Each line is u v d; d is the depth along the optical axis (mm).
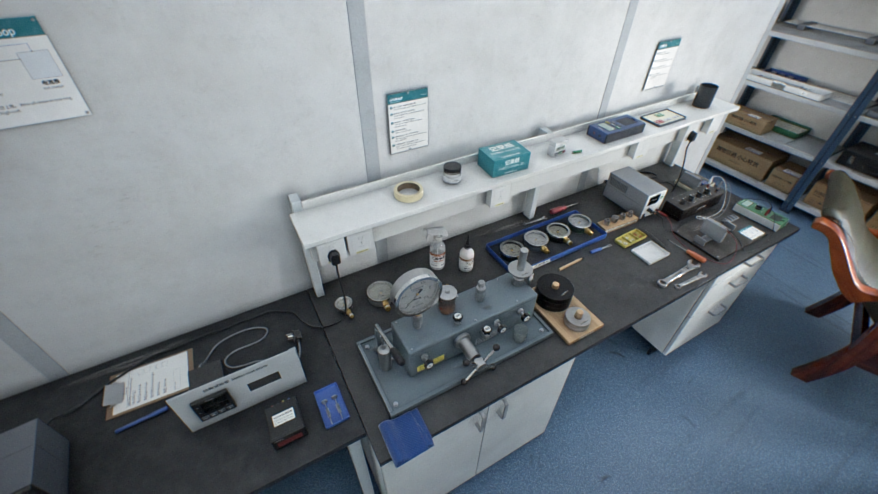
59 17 842
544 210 2033
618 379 2260
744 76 2313
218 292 1427
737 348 2421
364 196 1381
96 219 1099
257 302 1539
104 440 1168
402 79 1298
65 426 1198
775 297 2731
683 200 1940
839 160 3087
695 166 2677
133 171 1075
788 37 3084
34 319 1172
